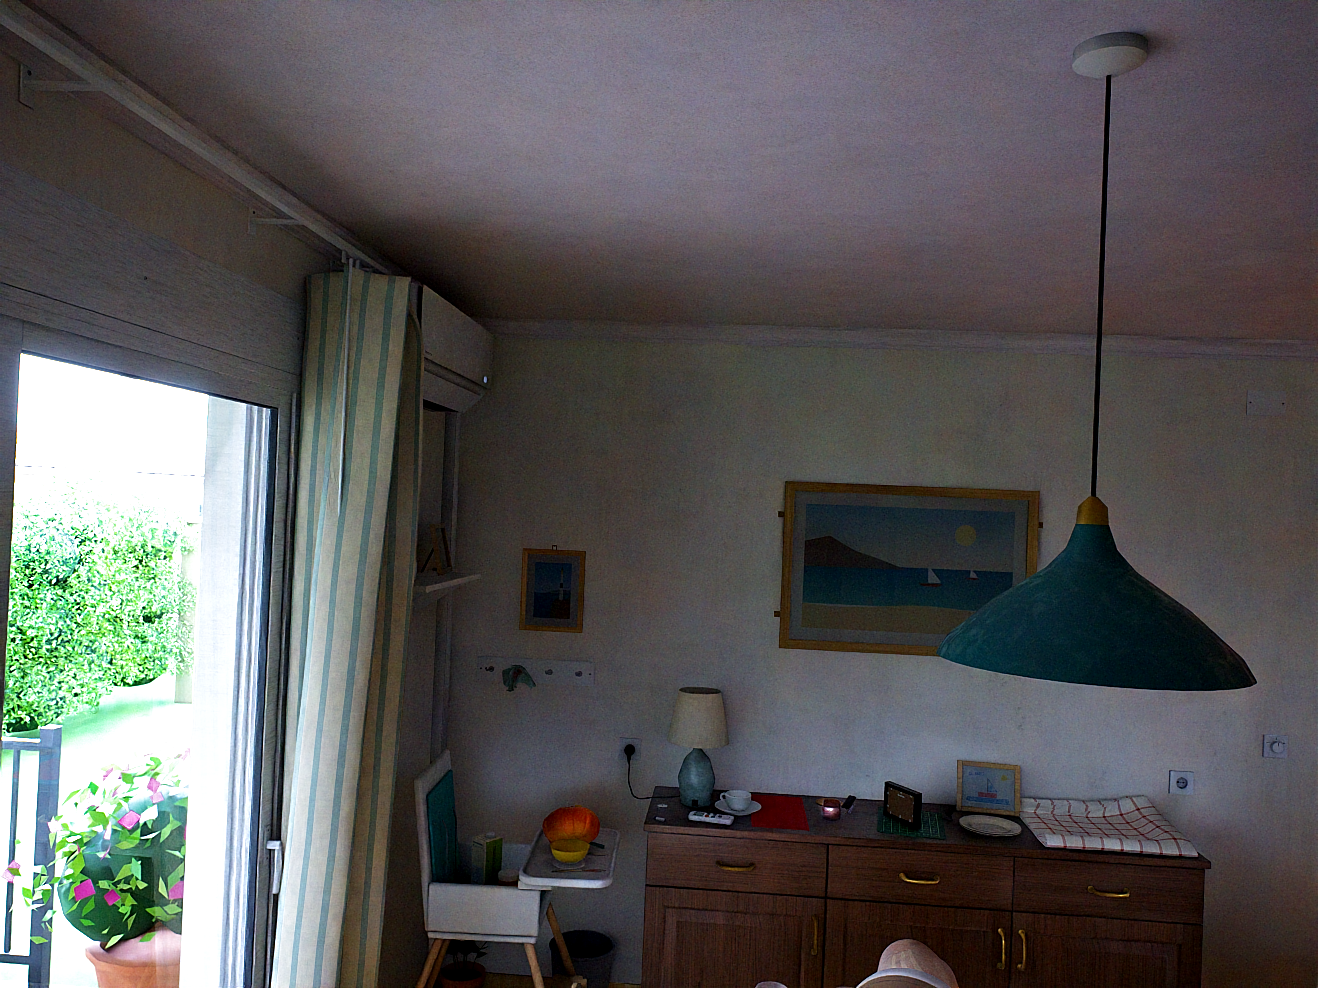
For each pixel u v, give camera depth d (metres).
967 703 3.631
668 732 3.712
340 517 2.338
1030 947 3.163
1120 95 1.586
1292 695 3.545
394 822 3.323
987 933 3.181
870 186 2.071
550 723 3.746
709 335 3.704
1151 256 2.512
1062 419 3.620
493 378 3.783
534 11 1.395
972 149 1.842
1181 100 1.595
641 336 3.726
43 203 1.546
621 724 3.726
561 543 3.754
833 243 2.515
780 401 3.699
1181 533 3.583
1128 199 2.085
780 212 2.276
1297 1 1.285
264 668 2.382
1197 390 3.586
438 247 2.721
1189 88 1.551
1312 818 3.533
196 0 1.404
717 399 3.717
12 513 1.524
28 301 1.523
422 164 2.052
